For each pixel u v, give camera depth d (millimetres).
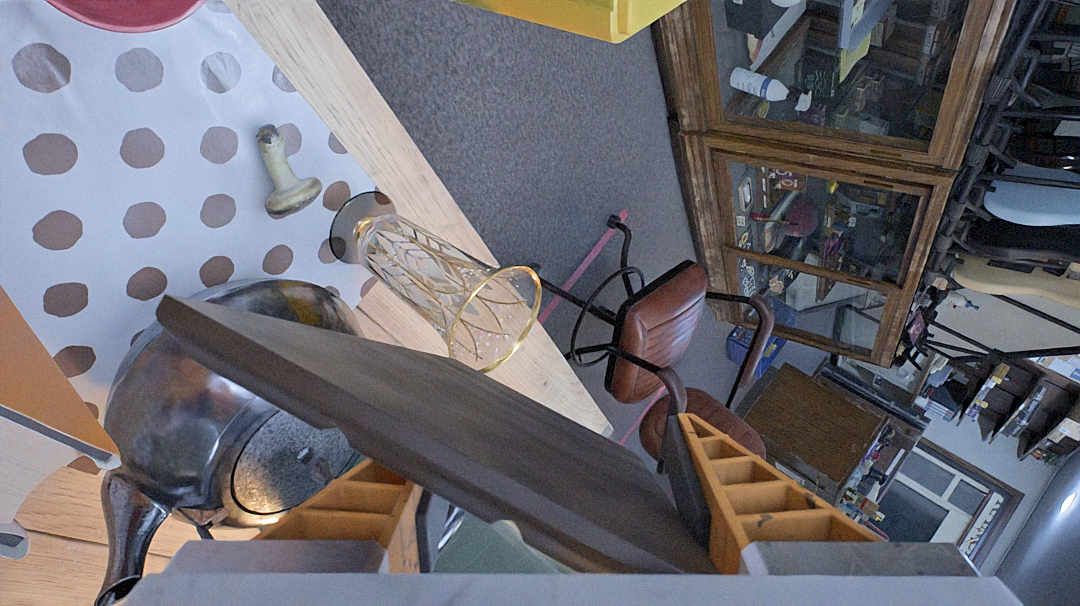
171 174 411
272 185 465
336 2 1348
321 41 441
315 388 78
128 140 384
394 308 615
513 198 2054
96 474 472
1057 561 4547
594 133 2199
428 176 568
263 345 79
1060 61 1704
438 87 1639
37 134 351
